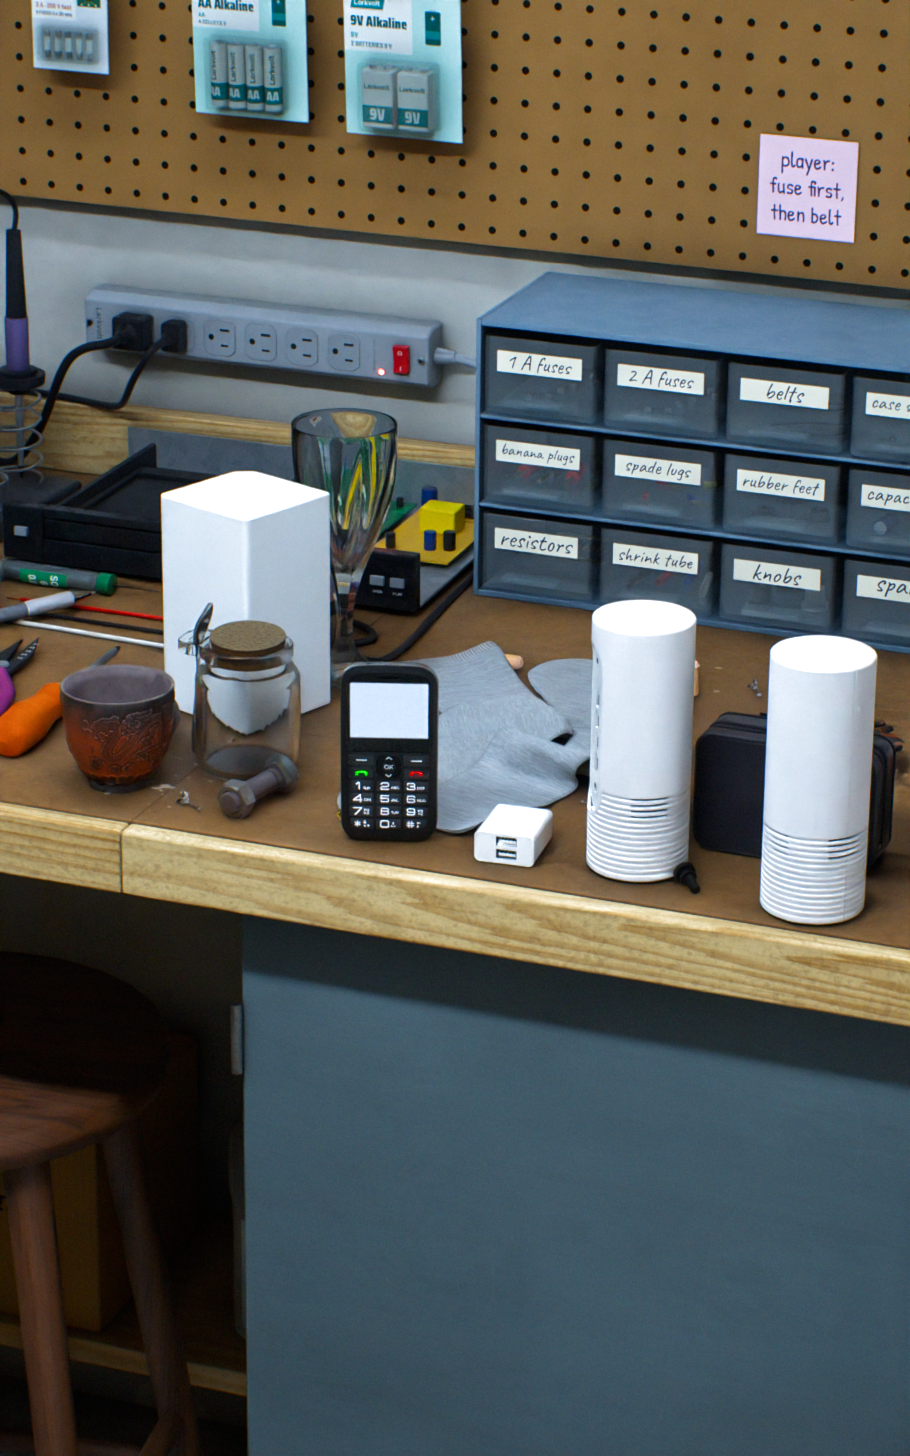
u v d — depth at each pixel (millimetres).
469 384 2957
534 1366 2451
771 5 2745
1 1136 2600
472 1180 2420
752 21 2754
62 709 2418
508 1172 2409
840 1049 2295
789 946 2233
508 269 2913
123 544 2816
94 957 3263
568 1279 2420
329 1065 2429
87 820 2387
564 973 2345
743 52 2764
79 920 3256
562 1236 2410
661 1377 2420
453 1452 2497
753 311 2769
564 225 2859
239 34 2858
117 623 2727
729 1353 2396
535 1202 2409
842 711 2200
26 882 3262
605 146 2826
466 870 2321
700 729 2556
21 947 3287
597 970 2284
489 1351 2460
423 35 2806
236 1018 2434
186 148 2948
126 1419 3385
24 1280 2660
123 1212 2866
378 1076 2419
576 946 2284
